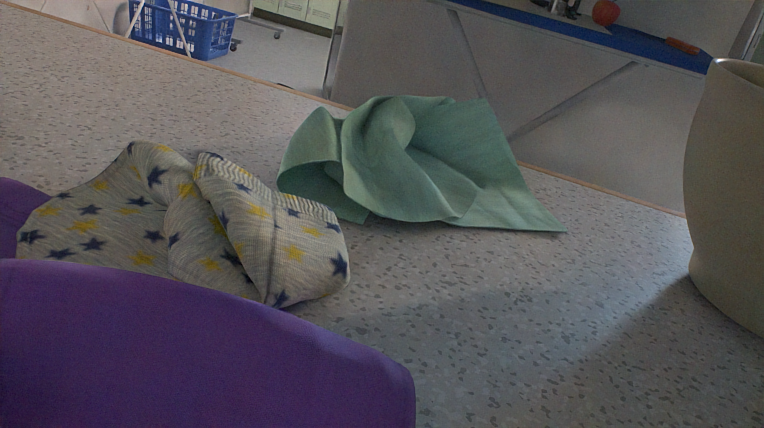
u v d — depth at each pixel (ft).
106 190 0.856
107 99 1.190
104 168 0.936
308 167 1.099
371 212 1.004
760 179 0.795
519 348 0.759
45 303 0.482
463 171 1.253
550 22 4.570
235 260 0.730
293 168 1.073
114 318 0.496
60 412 0.502
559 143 6.319
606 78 5.274
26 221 0.745
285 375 0.509
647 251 1.113
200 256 0.683
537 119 5.594
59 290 0.485
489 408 0.651
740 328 0.930
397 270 0.861
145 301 0.502
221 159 0.800
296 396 0.506
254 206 0.732
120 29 12.100
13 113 1.040
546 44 5.974
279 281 0.658
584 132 6.201
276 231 0.709
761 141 0.790
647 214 1.285
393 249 0.911
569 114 6.177
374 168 1.106
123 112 1.149
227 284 0.674
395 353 0.698
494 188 1.206
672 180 6.104
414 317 0.769
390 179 1.069
